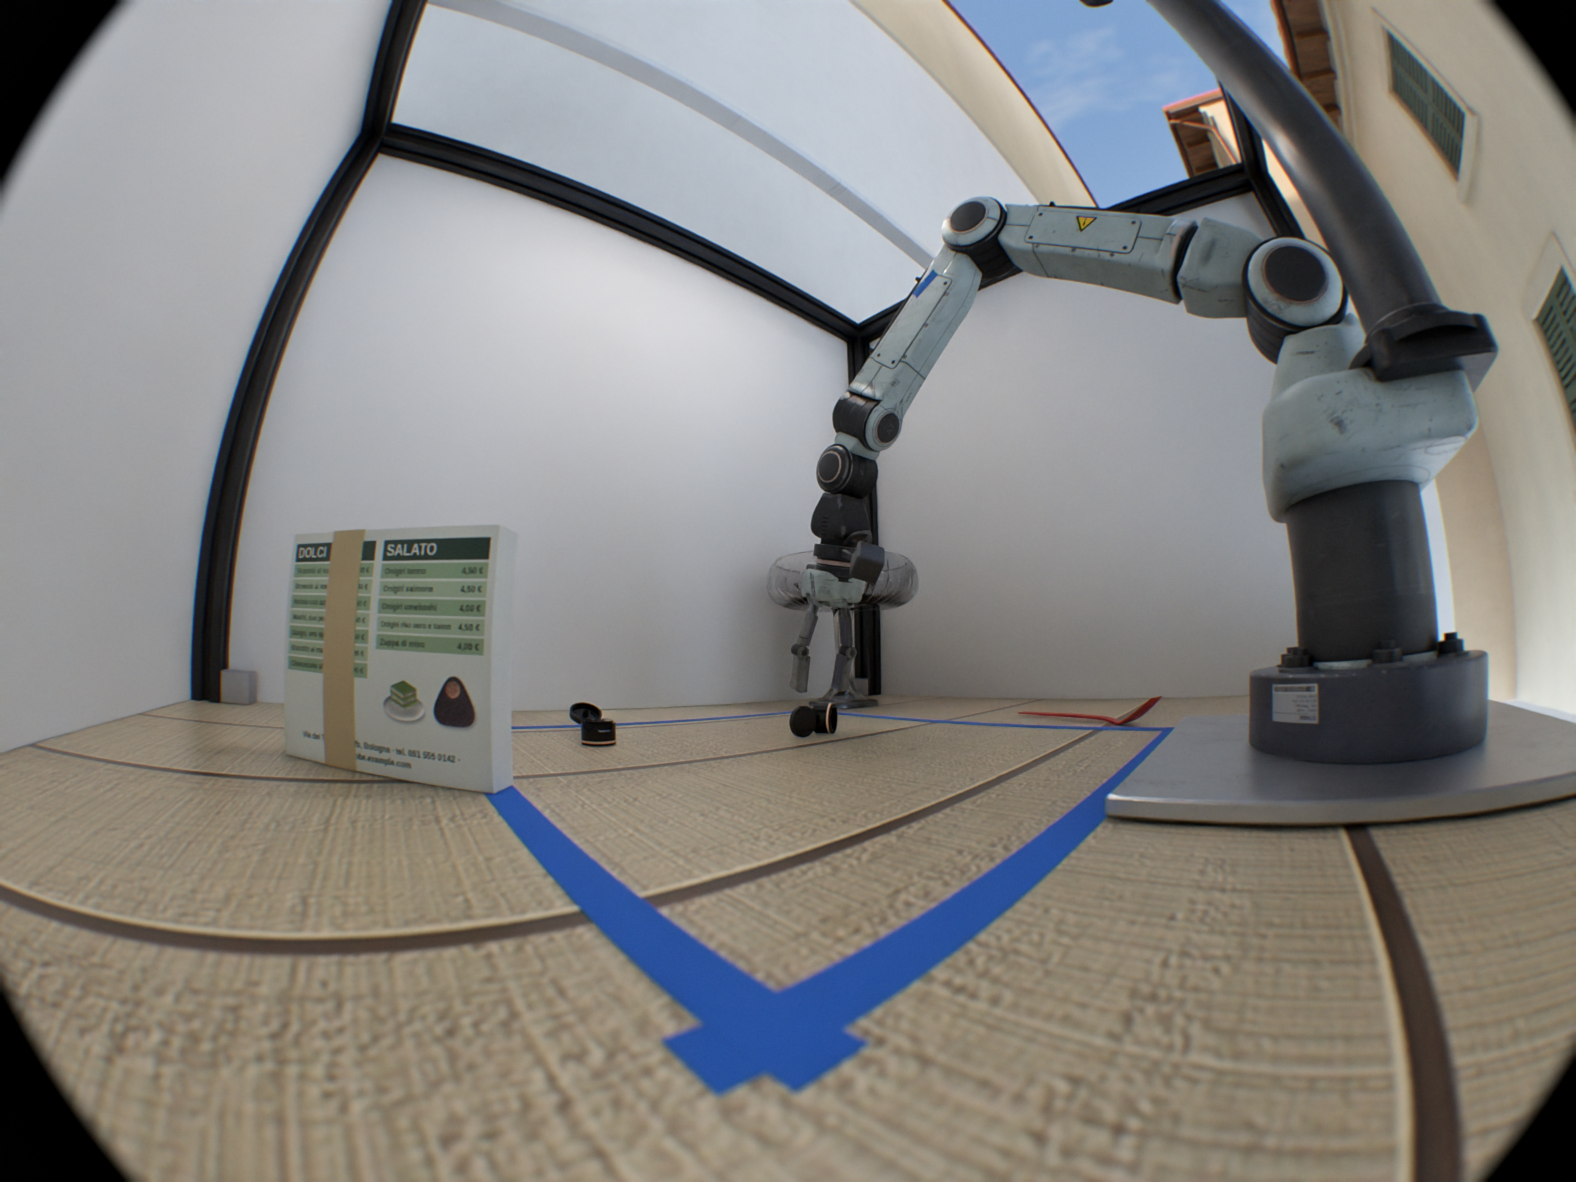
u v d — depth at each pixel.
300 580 0.244
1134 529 0.725
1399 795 0.107
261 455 0.407
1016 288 0.895
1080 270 0.356
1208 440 0.638
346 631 0.243
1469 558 2.207
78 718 0.106
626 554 0.761
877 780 0.315
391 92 0.374
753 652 0.907
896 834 0.211
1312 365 0.203
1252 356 0.577
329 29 0.169
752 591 0.919
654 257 0.830
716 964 0.109
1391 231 0.110
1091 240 0.328
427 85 0.529
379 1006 0.064
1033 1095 0.058
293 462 0.439
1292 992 0.059
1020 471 0.881
